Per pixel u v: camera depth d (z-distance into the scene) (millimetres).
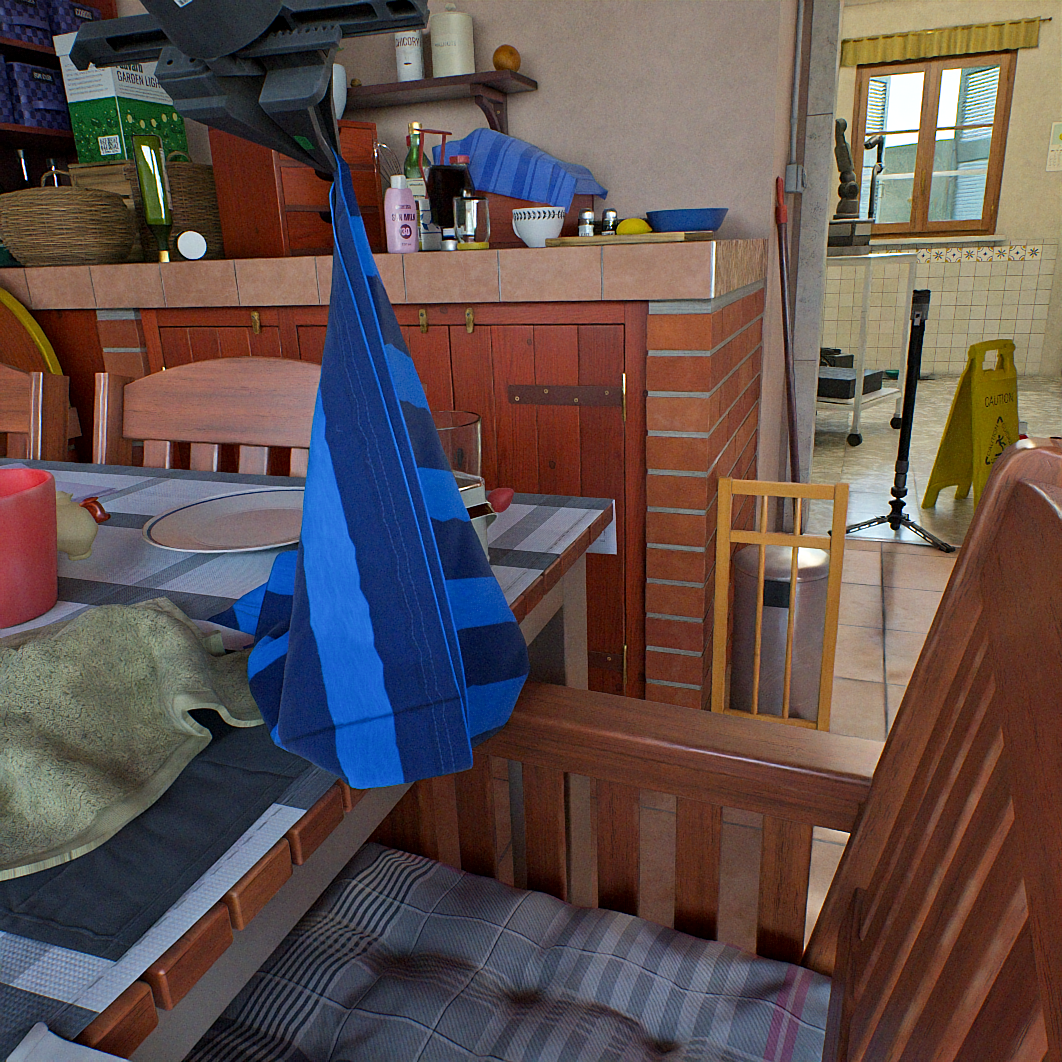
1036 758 320
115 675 452
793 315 2914
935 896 429
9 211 2039
